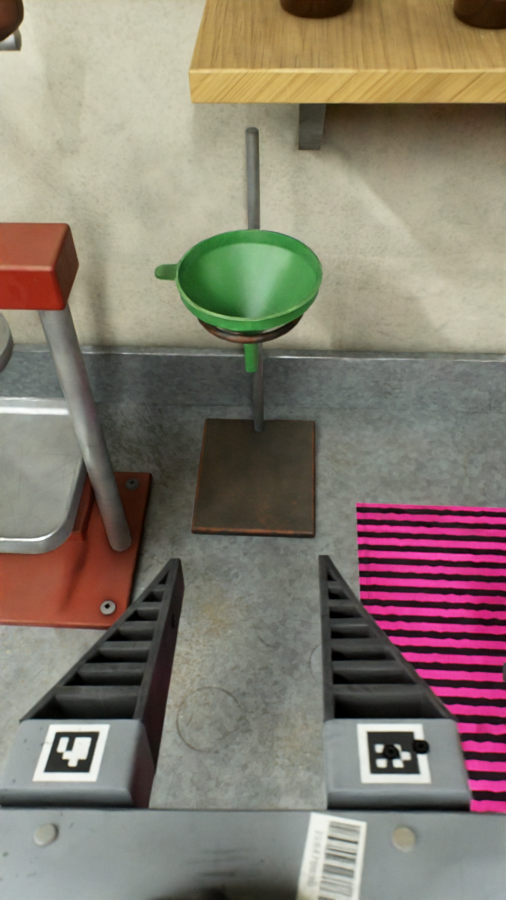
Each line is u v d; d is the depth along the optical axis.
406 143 0.706
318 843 0.184
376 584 0.798
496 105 0.674
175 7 0.628
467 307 0.850
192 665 0.747
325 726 0.217
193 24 0.637
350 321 0.876
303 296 0.660
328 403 0.960
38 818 0.196
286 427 0.932
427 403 0.949
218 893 0.110
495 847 0.181
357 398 0.950
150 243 0.810
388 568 0.810
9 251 0.525
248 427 0.934
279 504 0.856
